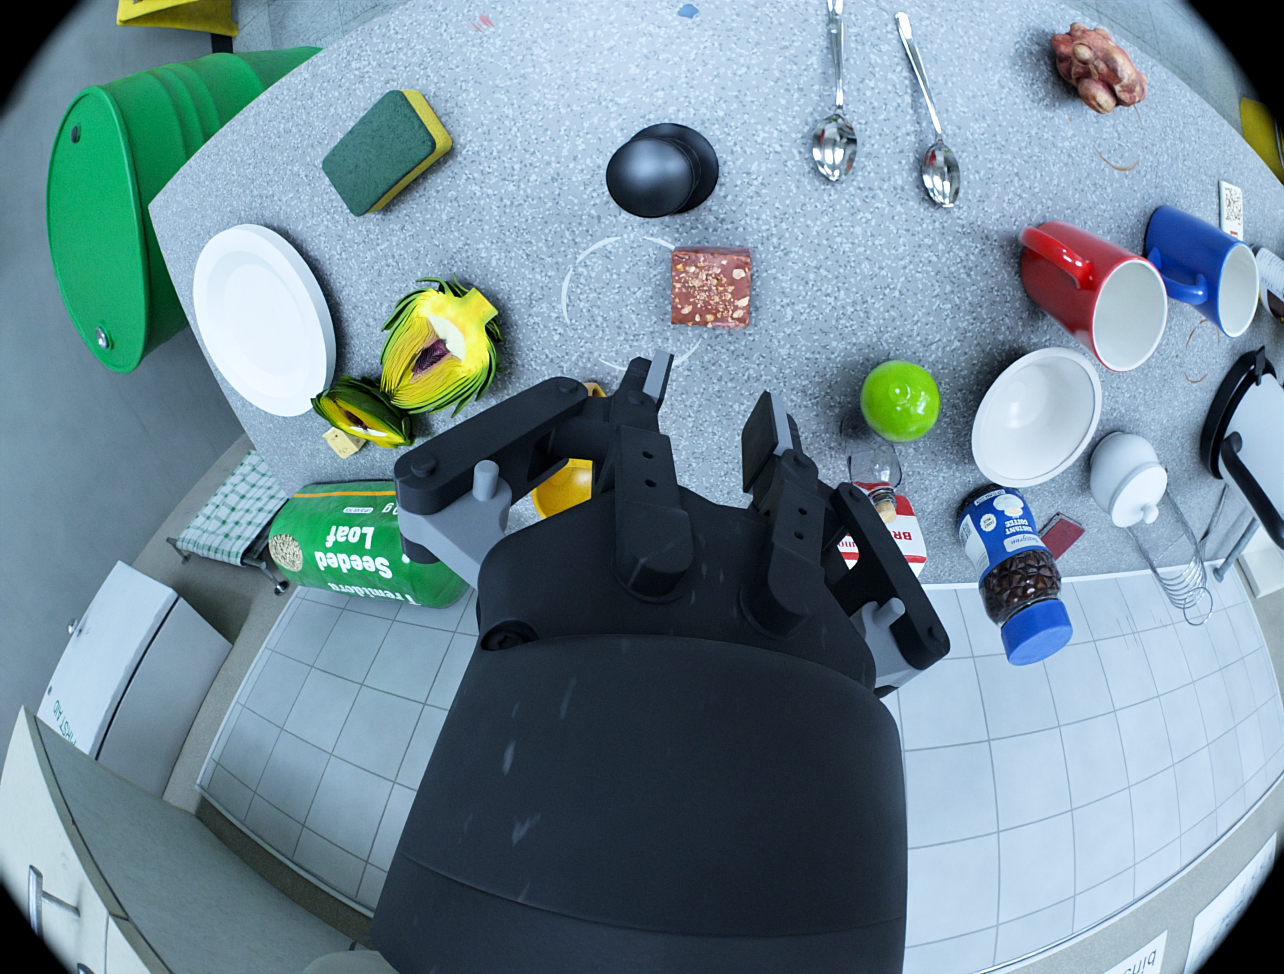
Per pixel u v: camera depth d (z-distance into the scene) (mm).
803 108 202
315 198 275
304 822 330
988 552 327
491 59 200
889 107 185
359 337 370
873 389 276
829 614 90
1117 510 263
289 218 287
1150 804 173
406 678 475
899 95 177
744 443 166
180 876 141
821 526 101
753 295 298
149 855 130
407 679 474
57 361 446
